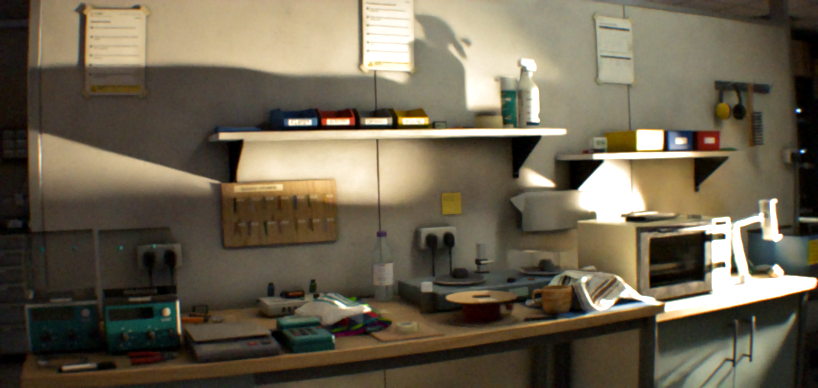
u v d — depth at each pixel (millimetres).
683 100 3150
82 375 1580
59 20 2187
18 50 5443
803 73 7786
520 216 2756
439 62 2691
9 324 5025
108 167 2255
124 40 2264
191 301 2358
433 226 2685
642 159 3056
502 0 2792
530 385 2850
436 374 2693
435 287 2347
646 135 2778
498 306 2104
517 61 2679
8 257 5036
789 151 3389
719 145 2941
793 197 3463
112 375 1607
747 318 2566
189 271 2356
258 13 2437
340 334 1973
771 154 3390
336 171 2545
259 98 2442
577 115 2925
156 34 2309
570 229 2913
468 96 2736
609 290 2218
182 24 2341
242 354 1741
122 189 2273
